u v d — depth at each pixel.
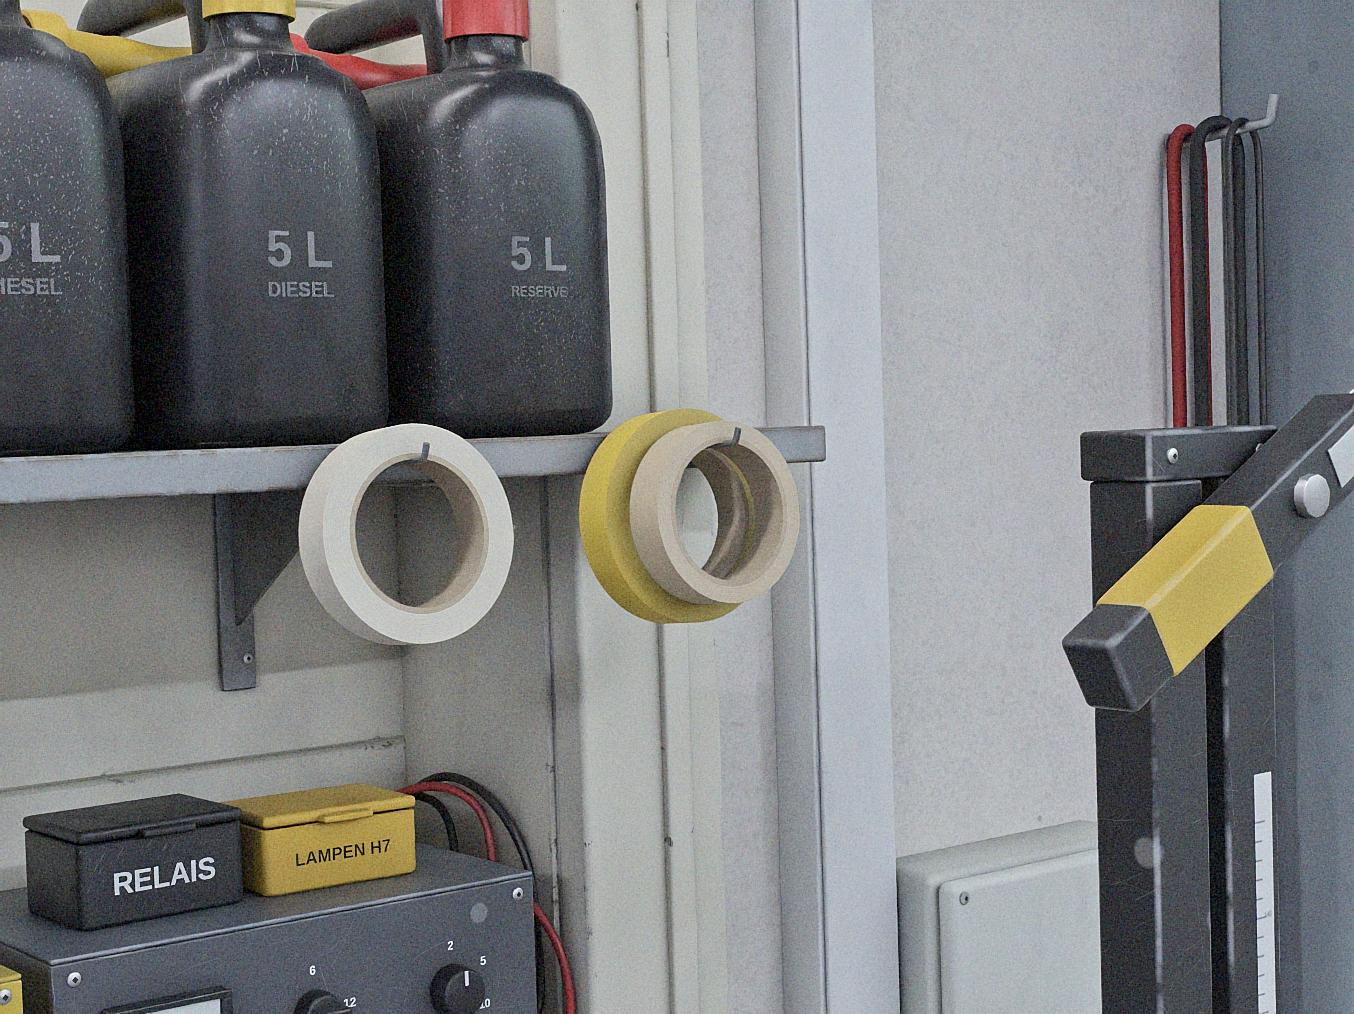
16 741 1.364
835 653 1.480
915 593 1.586
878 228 1.558
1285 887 1.776
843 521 1.483
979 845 1.602
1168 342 1.753
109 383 1.081
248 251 1.128
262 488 1.111
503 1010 1.310
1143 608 1.025
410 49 1.481
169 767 1.429
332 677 1.500
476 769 1.464
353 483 1.101
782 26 1.462
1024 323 1.651
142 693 1.415
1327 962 1.748
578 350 1.254
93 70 1.082
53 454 1.076
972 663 1.623
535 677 1.403
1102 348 1.705
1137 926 1.107
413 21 1.306
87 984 1.150
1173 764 1.101
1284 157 1.740
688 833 1.416
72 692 1.386
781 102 1.466
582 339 1.256
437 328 1.213
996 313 1.633
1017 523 1.650
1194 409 1.774
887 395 1.566
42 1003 1.149
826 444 1.472
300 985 1.226
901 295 1.573
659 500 1.180
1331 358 1.716
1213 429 1.113
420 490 1.501
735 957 1.488
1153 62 1.736
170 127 1.122
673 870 1.409
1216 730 1.132
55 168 1.059
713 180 1.466
